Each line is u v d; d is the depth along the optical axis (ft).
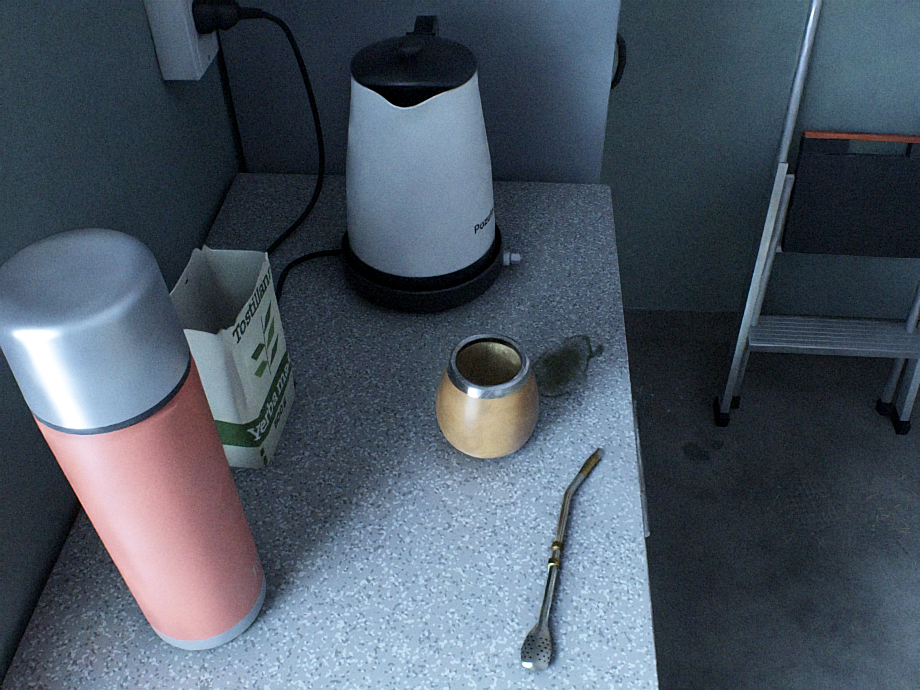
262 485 2.273
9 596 1.966
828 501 5.652
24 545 2.026
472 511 2.209
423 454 2.347
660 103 5.376
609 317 2.748
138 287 1.294
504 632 1.963
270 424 2.288
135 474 1.456
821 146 5.143
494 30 3.006
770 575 5.253
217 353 2.000
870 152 5.497
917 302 5.634
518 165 3.395
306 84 2.812
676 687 4.743
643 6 4.945
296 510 2.214
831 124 5.380
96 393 1.313
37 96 1.994
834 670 4.796
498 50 3.058
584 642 1.943
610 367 2.585
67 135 2.144
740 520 5.553
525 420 2.197
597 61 3.059
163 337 1.366
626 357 2.616
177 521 1.583
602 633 1.958
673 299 6.520
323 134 3.359
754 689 4.726
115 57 2.380
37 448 2.072
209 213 3.208
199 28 2.633
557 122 3.246
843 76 5.145
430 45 2.456
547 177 3.424
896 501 5.642
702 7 4.920
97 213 2.328
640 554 2.110
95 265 1.328
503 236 3.067
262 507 2.221
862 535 5.453
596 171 3.387
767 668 4.814
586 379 2.549
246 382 2.088
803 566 5.295
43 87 2.018
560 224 3.117
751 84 5.234
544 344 2.660
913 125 5.334
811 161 5.190
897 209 5.284
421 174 2.438
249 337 2.067
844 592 5.157
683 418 6.201
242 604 1.891
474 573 2.076
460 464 2.321
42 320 1.233
